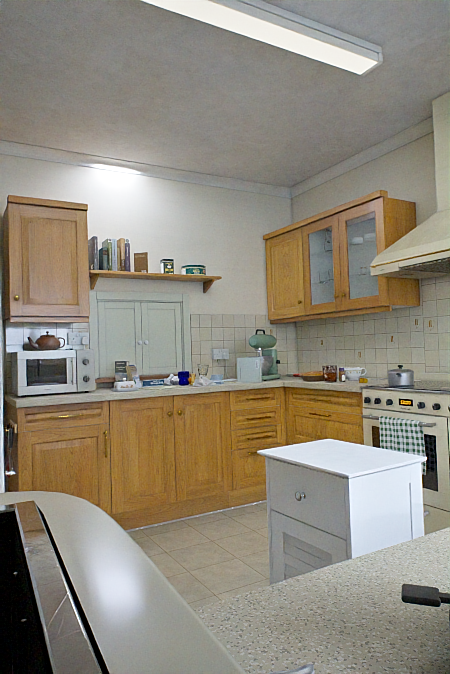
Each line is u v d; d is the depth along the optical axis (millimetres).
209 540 3022
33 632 117
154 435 3269
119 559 134
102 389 3513
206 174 4137
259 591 503
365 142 3609
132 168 3871
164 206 4010
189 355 4043
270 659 392
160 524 3327
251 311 4380
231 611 466
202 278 3946
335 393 3309
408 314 3485
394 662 383
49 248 3242
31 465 2886
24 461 2868
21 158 3484
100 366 3697
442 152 2950
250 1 2072
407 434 2674
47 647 94
